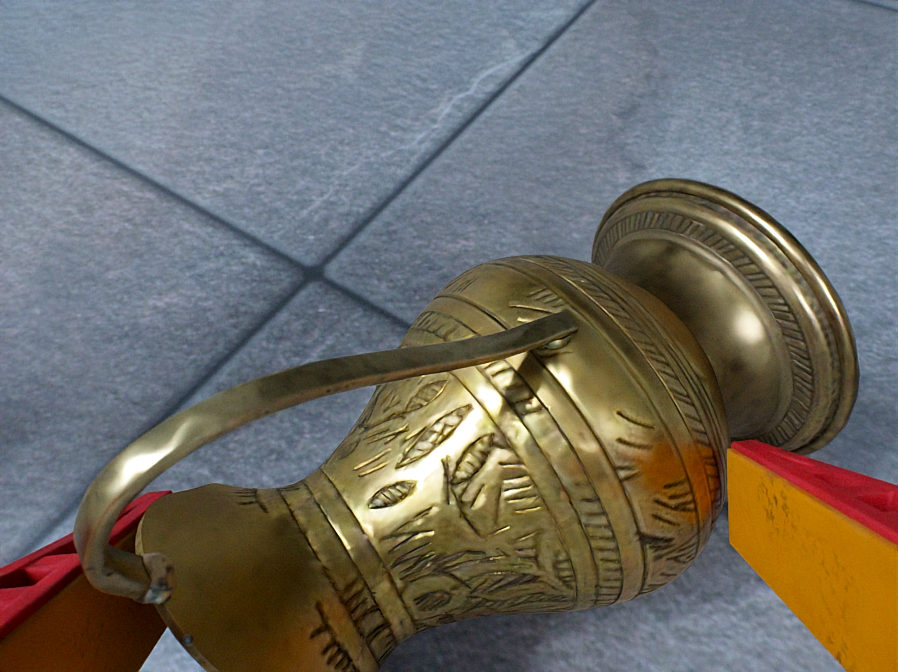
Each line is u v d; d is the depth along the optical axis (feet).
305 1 0.969
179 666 0.471
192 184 0.753
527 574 0.347
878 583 0.235
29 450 0.569
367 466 0.361
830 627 0.269
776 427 0.446
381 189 0.742
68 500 0.542
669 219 0.437
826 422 0.424
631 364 0.335
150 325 0.641
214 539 0.316
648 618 0.481
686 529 0.346
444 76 0.859
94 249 0.699
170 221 0.721
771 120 0.794
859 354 0.605
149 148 0.790
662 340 0.354
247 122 0.814
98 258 0.692
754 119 0.796
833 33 0.891
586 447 0.326
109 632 0.275
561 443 0.328
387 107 0.825
